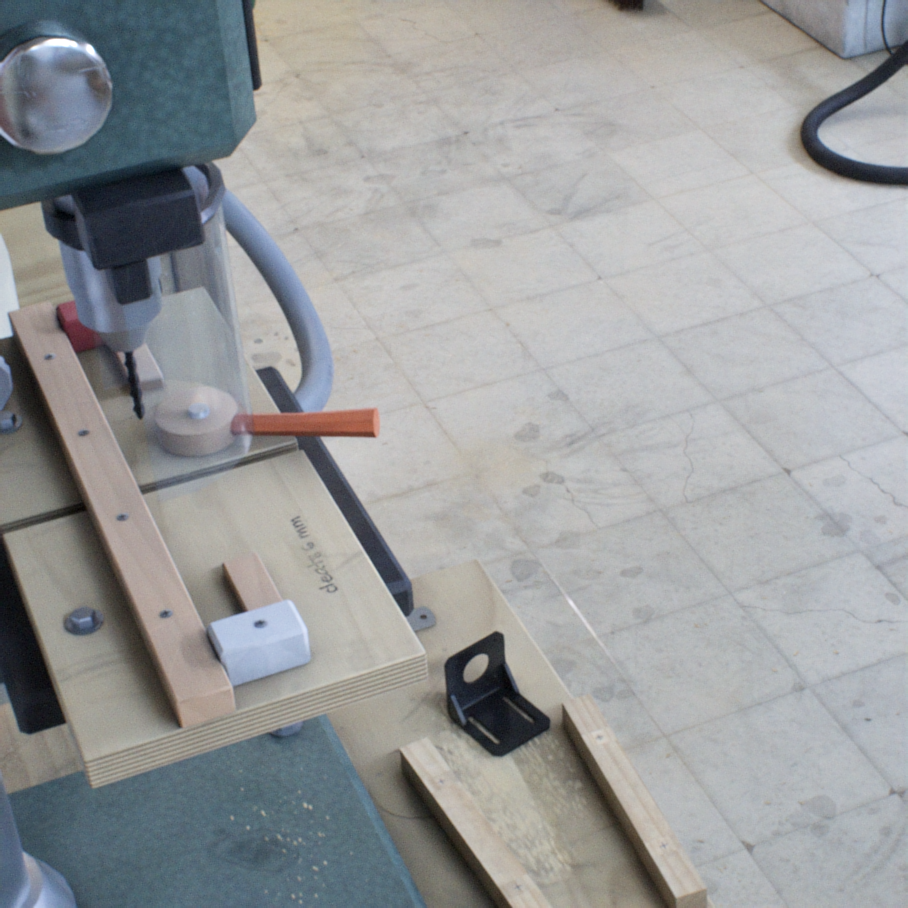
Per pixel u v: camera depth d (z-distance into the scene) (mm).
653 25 4037
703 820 2257
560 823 1222
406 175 3572
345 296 3242
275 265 1858
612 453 2843
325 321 3182
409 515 2753
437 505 2768
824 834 2228
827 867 2189
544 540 2690
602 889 1177
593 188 3490
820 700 2404
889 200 3392
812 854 2205
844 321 3090
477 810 1208
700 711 2401
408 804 1242
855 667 2448
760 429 2869
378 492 2801
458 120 3739
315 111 3807
